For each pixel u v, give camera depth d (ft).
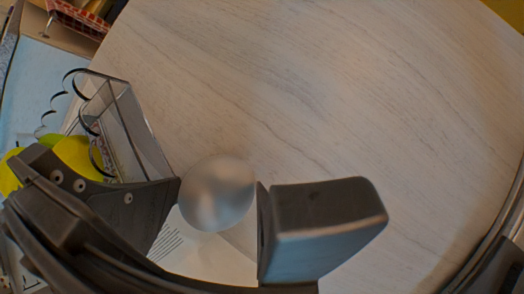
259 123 0.539
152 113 0.704
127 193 0.259
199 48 0.684
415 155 0.301
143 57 0.793
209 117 0.607
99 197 0.203
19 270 1.058
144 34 0.828
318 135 0.461
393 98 0.379
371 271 0.235
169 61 0.727
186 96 0.660
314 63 0.509
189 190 0.382
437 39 0.309
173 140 0.641
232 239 0.472
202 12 0.720
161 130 0.670
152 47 0.784
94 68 0.950
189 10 0.750
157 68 0.744
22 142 1.003
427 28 0.335
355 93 0.439
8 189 0.320
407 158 0.314
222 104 0.600
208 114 0.611
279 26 0.580
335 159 0.423
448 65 0.277
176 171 0.608
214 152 0.573
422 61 0.340
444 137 0.251
